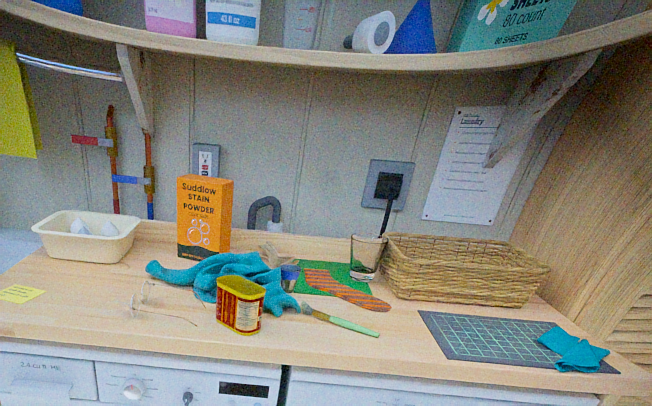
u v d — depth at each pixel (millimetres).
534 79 1105
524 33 1004
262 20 1124
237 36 995
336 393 928
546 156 1248
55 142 1295
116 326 856
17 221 1427
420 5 988
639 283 989
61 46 1182
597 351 885
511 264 1161
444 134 1225
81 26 943
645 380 832
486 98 1185
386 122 1217
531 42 1011
